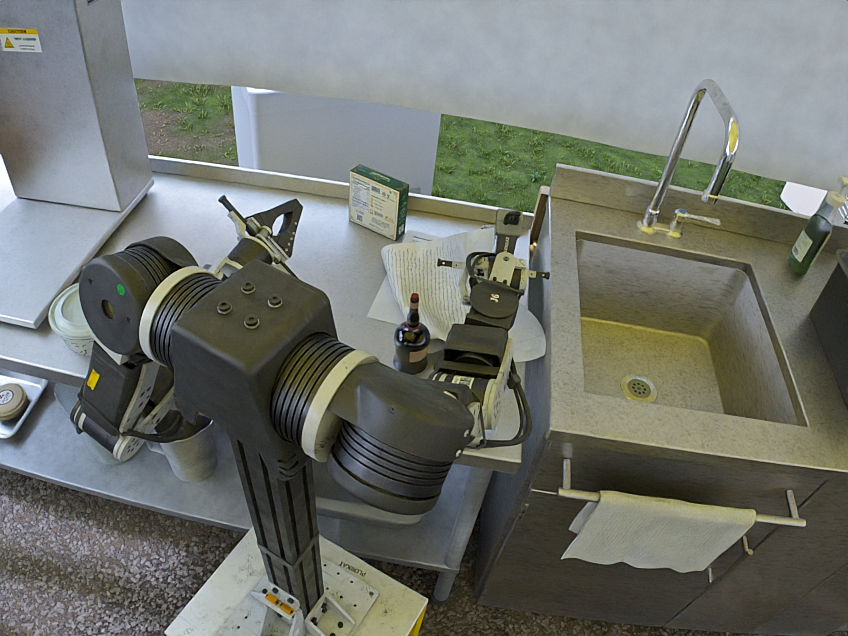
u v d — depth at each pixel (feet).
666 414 3.053
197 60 4.278
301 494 2.329
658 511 2.949
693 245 4.180
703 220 4.117
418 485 1.547
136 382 2.085
